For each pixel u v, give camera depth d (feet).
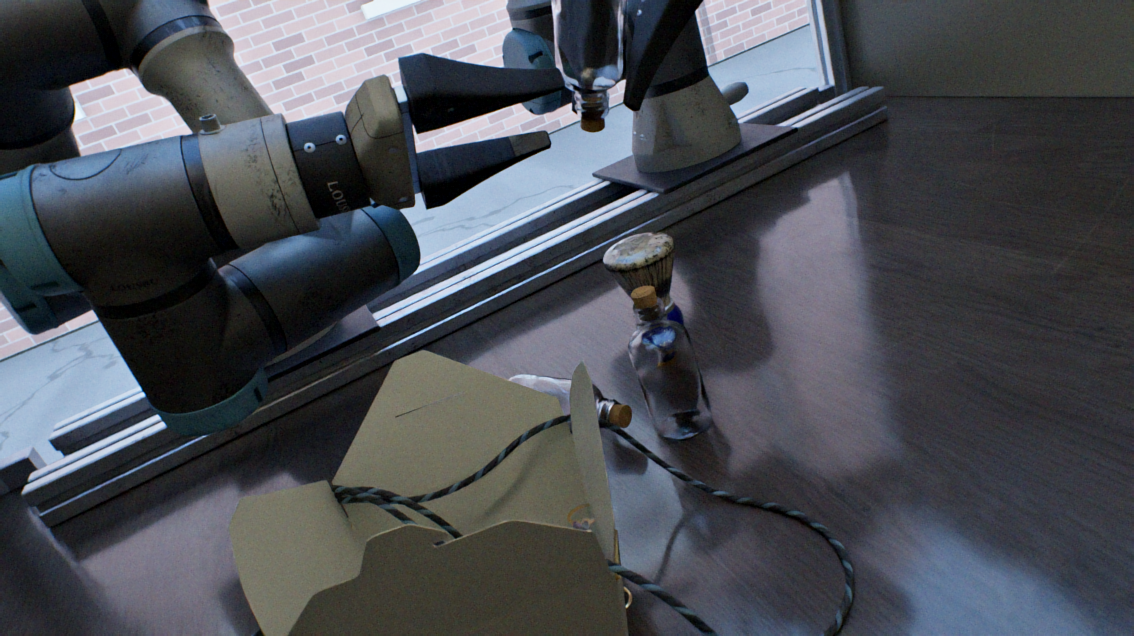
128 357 1.327
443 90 1.175
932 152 2.547
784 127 2.819
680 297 2.182
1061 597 1.015
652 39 1.369
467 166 1.488
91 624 1.679
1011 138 2.437
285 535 1.140
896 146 2.706
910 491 1.259
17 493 2.465
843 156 2.791
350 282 1.533
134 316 1.265
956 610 1.045
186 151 1.210
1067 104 2.539
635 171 2.942
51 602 1.813
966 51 2.852
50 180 1.168
